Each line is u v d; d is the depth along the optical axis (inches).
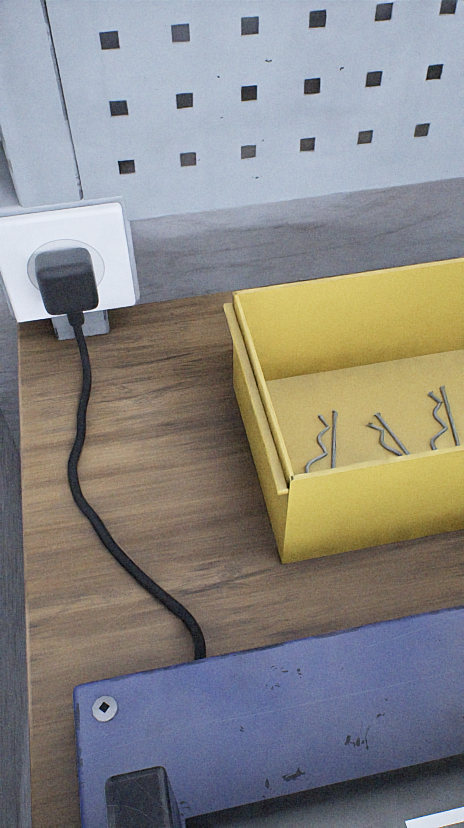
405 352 20.44
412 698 13.23
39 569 16.82
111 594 16.42
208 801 12.21
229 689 13.36
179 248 23.60
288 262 25.02
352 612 16.11
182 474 18.43
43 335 21.56
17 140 16.36
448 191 24.06
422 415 19.35
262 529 17.43
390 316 19.14
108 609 16.20
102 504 17.90
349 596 16.34
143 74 15.79
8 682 21.86
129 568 16.59
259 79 16.42
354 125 17.82
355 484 14.70
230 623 15.97
